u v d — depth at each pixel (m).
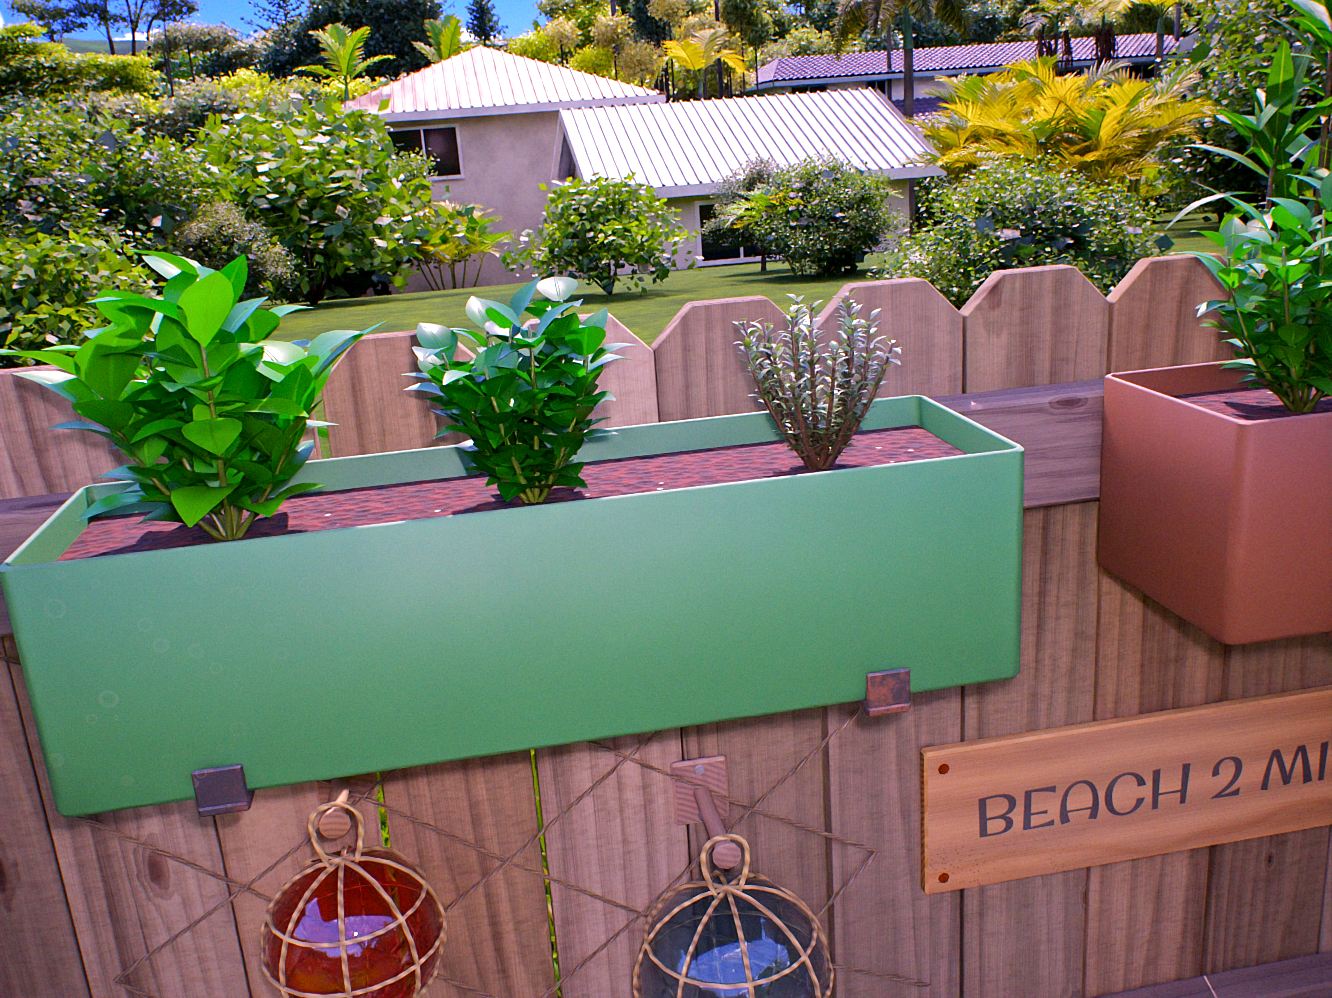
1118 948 0.976
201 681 0.577
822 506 0.608
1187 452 0.691
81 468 0.727
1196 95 16.463
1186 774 0.920
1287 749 0.931
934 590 0.633
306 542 0.567
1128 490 0.758
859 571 0.622
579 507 0.586
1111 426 0.769
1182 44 18.326
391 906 0.732
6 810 0.778
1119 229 6.824
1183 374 0.782
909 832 0.906
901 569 0.626
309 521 0.647
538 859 0.859
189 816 0.802
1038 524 0.852
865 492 0.610
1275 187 4.126
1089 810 0.914
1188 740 0.912
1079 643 0.886
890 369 0.800
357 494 0.692
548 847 0.855
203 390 0.566
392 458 0.706
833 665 0.635
